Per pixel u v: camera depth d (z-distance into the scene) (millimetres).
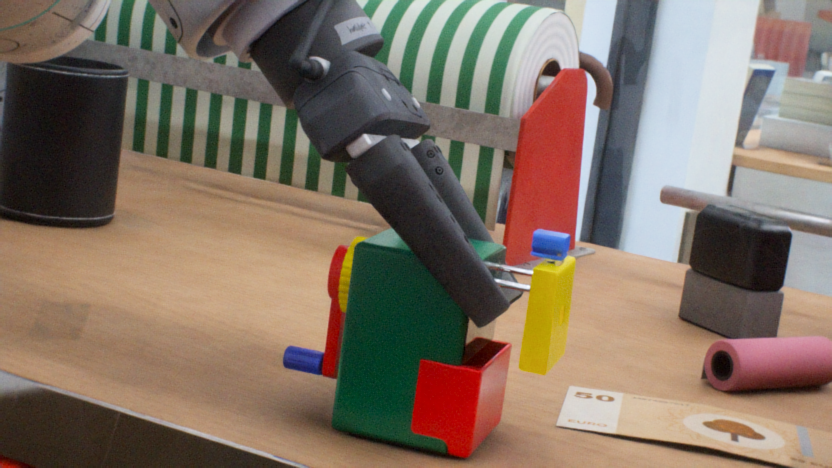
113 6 1244
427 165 702
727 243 966
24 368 702
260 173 1197
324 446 651
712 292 980
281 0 646
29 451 690
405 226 619
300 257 1035
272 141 1188
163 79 1204
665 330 967
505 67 1092
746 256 952
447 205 702
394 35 1134
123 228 1050
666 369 867
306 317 871
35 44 788
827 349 865
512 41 1097
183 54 1216
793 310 1090
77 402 675
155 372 724
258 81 1163
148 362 739
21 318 786
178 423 655
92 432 672
